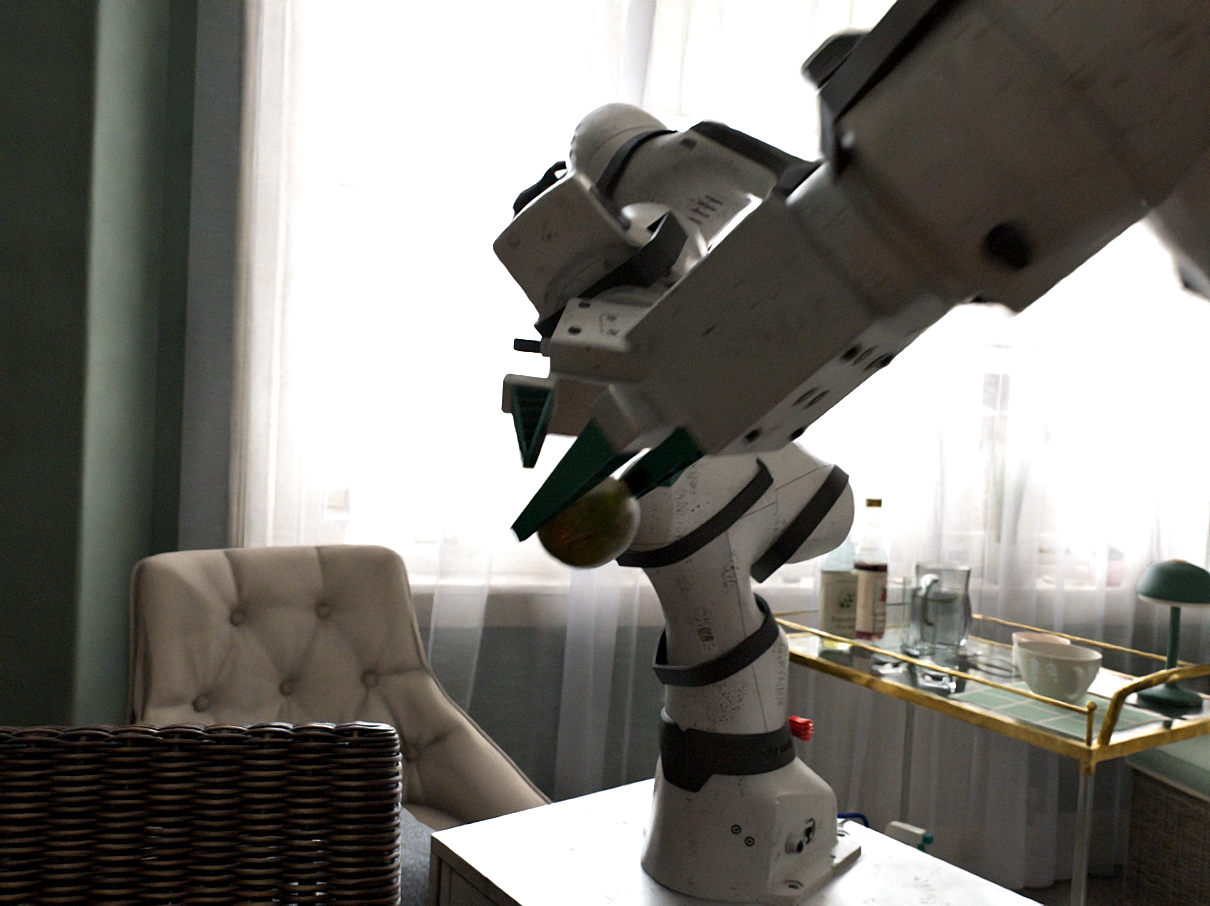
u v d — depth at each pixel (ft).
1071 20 0.771
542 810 3.269
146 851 1.992
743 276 0.944
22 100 5.377
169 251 6.470
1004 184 0.810
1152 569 4.844
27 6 5.363
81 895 1.955
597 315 1.572
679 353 0.979
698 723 2.765
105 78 5.563
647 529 2.605
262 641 5.021
